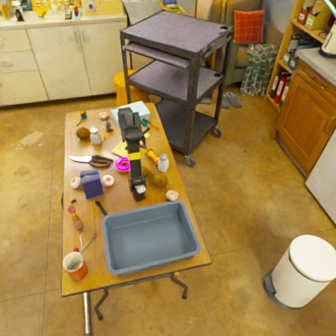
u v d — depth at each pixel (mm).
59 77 2996
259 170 2546
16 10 2552
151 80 2331
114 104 3268
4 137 2853
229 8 3221
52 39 2716
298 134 2409
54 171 2529
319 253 1520
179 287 1823
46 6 2803
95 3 2615
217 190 2384
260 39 3330
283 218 2191
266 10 3501
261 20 3230
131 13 3161
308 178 2327
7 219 2177
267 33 3315
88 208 1350
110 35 2810
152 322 1680
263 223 2159
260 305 1748
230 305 1748
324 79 2025
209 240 2058
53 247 2015
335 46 2033
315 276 1438
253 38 3286
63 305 1744
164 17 2266
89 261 1165
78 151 1627
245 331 1648
